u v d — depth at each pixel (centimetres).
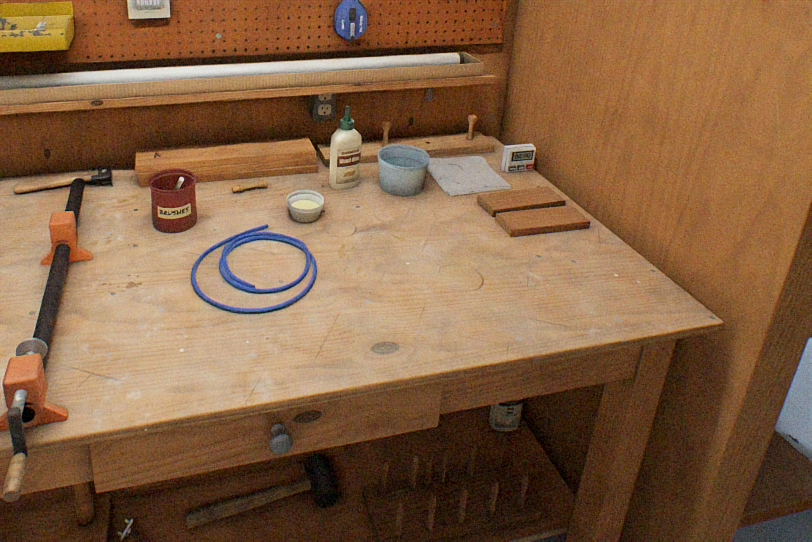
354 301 102.7
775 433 143.0
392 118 160.4
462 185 139.6
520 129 159.8
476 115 166.1
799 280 93.5
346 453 142.7
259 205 131.2
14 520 123.8
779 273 93.3
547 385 101.9
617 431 111.2
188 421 81.0
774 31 91.9
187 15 136.5
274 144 147.2
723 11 100.0
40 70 135.7
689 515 112.8
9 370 75.5
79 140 143.2
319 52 149.4
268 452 89.8
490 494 126.5
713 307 105.1
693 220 108.2
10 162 141.2
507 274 110.4
